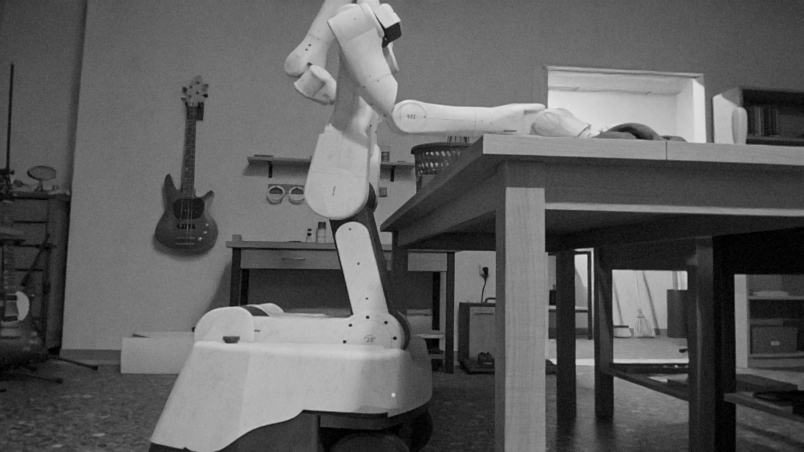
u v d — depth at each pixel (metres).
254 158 3.948
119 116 4.052
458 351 4.129
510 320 0.942
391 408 1.487
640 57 4.471
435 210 1.679
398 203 4.190
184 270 4.005
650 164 0.989
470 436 2.186
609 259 2.532
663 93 6.593
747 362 3.993
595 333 2.608
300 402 1.496
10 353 2.946
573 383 2.531
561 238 2.582
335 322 1.671
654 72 4.483
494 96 4.330
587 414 2.573
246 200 4.087
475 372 3.654
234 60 4.164
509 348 0.938
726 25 4.568
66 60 4.303
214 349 1.617
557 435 2.219
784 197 1.027
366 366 1.477
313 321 1.678
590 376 3.585
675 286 6.270
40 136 4.238
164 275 3.990
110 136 4.034
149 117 4.071
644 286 6.422
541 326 0.946
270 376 1.530
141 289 3.967
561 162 0.982
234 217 4.069
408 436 1.771
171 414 1.610
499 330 0.969
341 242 1.726
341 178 1.709
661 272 6.455
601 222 2.000
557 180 0.989
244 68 4.166
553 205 0.985
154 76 4.099
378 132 4.221
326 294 4.084
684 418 2.512
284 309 4.048
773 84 4.564
